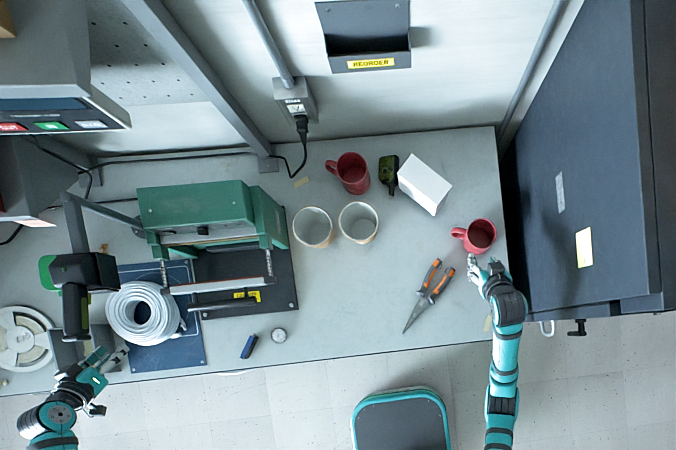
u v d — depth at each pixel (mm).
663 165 623
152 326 1125
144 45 729
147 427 2068
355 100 1015
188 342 1186
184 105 959
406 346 1234
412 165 1064
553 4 761
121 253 1157
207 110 987
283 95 897
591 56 723
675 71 613
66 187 1040
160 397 2062
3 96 475
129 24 684
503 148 1404
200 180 1157
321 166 1178
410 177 1066
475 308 1240
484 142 1205
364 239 1094
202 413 2082
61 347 1117
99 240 1151
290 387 2104
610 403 2232
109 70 783
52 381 1170
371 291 1214
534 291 1217
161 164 1147
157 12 652
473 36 837
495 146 1208
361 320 1218
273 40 787
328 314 1210
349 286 1209
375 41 815
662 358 2234
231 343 1197
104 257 930
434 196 1074
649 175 622
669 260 635
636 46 607
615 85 658
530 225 1178
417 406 1893
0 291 1143
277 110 1019
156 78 814
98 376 930
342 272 1204
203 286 997
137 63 771
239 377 2082
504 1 757
